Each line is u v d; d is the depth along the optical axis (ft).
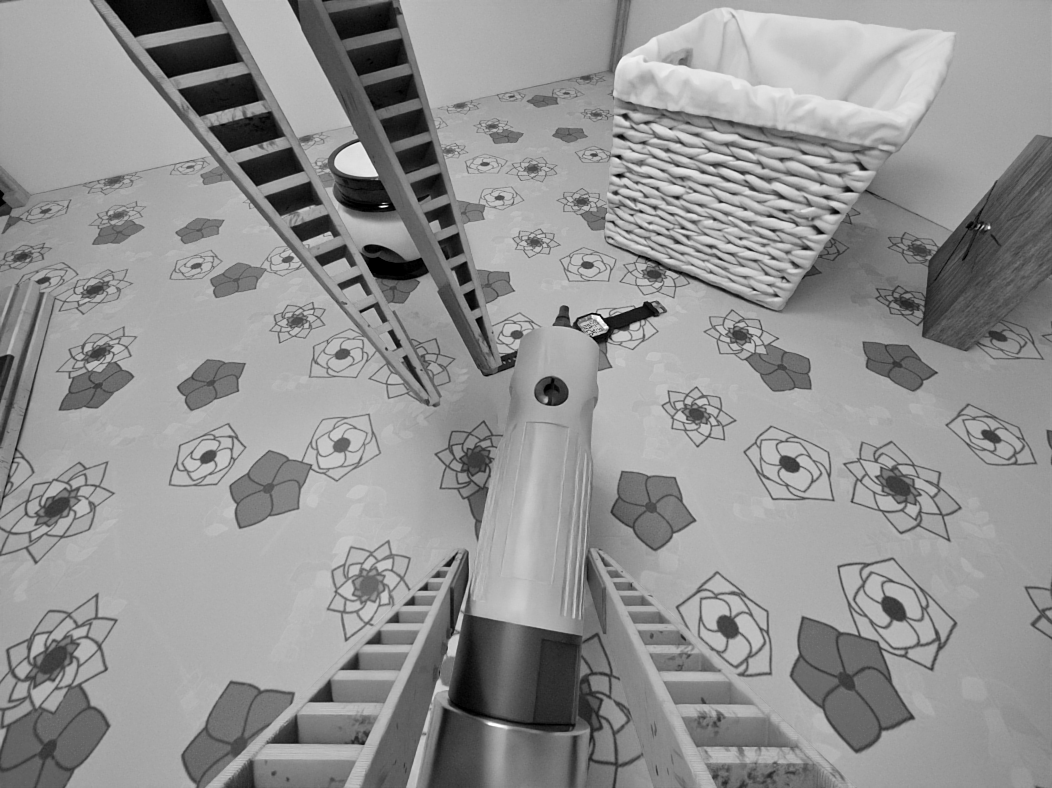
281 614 0.971
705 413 1.285
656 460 1.191
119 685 0.894
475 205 2.054
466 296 0.447
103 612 0.981
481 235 1.895
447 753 0.337
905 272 1.675
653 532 1.068
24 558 1.061
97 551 1.067
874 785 0.776
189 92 0.308
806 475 1.154
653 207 1.567
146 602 0.992
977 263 1.350
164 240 1.923
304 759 0.189
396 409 1.318
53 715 0.865
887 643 0.912
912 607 0.953
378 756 0.195
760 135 1.187
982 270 1.302
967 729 0.822
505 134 2.548
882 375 1.361
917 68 1.196
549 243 1.846
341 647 0.928
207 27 0.303
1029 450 1.187
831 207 1.216
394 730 0.218
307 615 0.968
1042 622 0.930
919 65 1.316
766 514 1.090
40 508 1.141
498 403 1.324
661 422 1.269
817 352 1.427
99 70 2.010
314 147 2.492
